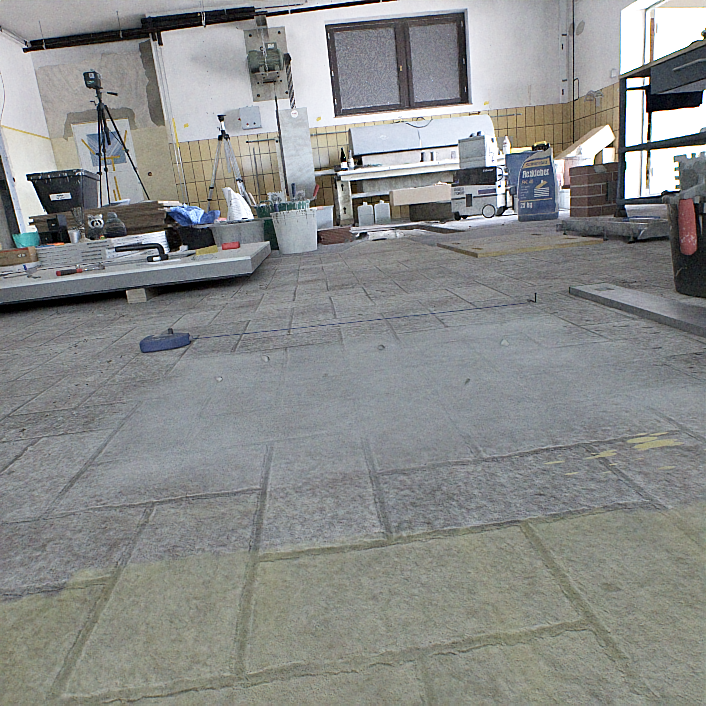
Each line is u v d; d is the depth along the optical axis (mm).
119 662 360
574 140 7891
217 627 383
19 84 7323
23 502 598
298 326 1357
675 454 546
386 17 7572
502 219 5041
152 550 484
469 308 1344
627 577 385
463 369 886
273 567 443
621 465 537
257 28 7336
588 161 6252
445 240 3349
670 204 1204
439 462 587
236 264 2100
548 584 388
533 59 7768
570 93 7841
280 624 379
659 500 472
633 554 408
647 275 1520
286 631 372
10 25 7006
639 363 821
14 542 519
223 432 734
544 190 4218
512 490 516
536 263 1985
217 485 591
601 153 6900
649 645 326
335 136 7844
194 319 1619
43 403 956
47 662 365
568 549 423
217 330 1420
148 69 7913
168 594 423
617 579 385
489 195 5420
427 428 677
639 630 338
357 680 327
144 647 371
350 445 653
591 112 7322
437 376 864
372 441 657
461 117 7152
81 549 496
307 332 1279
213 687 333
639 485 499
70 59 7795
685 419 620
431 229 5237
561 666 320
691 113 6794
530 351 940
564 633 344
